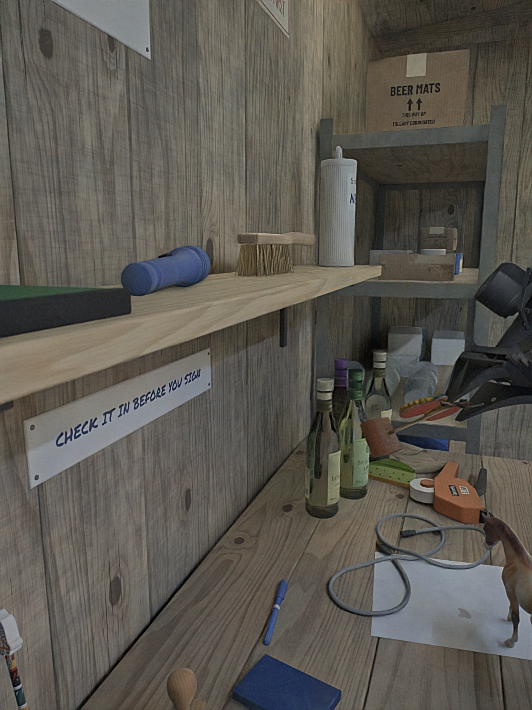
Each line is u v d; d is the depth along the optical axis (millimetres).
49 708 584
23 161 501
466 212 2399
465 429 1447
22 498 527
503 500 1115
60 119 542
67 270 567
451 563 891
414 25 2319
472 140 1318
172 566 833
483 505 1094
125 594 713
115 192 636
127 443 694
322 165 1227
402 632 731
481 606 783
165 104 727
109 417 651
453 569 874
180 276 559
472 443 1446
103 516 655
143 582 754
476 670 665
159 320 359
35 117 511
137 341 335
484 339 1389
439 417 847
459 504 1024
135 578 734
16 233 503
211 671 664
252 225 1058
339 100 1690
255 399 1139
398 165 1883
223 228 931
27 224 510
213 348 924
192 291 542
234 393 1027
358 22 1888
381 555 914
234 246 981
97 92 593
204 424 910
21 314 269
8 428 505
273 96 1123
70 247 569
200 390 882
